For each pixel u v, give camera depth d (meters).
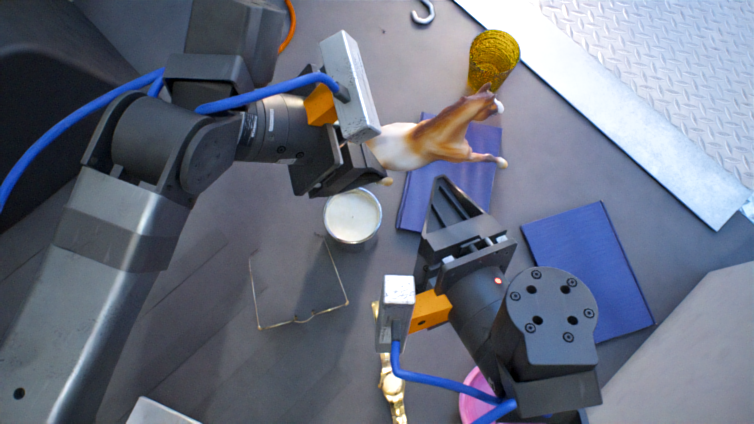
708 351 0.597
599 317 0.772
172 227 0.362
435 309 0.450
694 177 0.831
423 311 0.447
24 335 0.328
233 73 0.380
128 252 0.333
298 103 0.469
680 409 0.544
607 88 0.870
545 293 0.364
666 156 0.840
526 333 0.346
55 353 0.326
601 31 0.921
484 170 0.829
